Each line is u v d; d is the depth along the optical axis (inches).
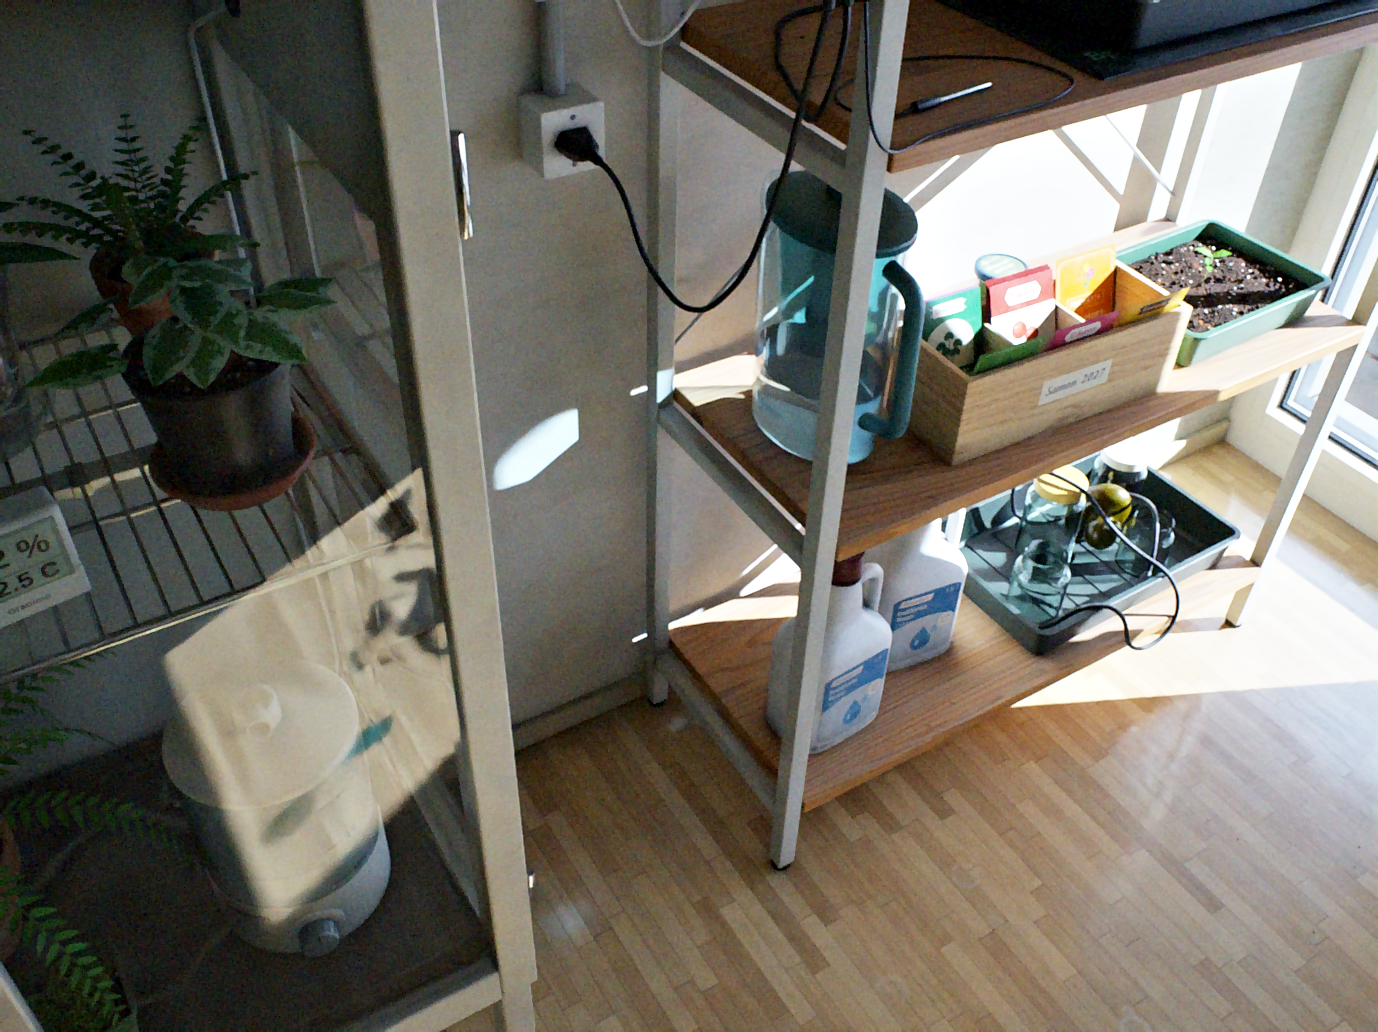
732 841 59.01
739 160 49.22
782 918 56.03
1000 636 62.93
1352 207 71.18
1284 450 79.88
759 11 43.56
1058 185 60.28
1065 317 51.60
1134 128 60.84
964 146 36.84
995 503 67.89
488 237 45.20
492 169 43.72
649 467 55.21
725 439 50.11
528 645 59.08
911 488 47.85
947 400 47.77
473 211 44.27
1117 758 63.30
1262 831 60.21
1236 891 57.68
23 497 27.73
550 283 47.81
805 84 33.21
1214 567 67.19
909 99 38.17
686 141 47.37
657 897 56.67
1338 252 73.26
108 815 39.94
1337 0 45.21
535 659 59.92
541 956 54.35
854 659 54.16
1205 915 56.70
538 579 56.85
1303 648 69.42
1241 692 66.86
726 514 61.26
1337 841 59.89
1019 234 60.84
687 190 48.72
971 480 48.30
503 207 44.82
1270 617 71.18
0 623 28.17
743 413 51.19
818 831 59.55
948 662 61.51
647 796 60.81
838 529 45.96
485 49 41.07
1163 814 60.80
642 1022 52.23
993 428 48.77
